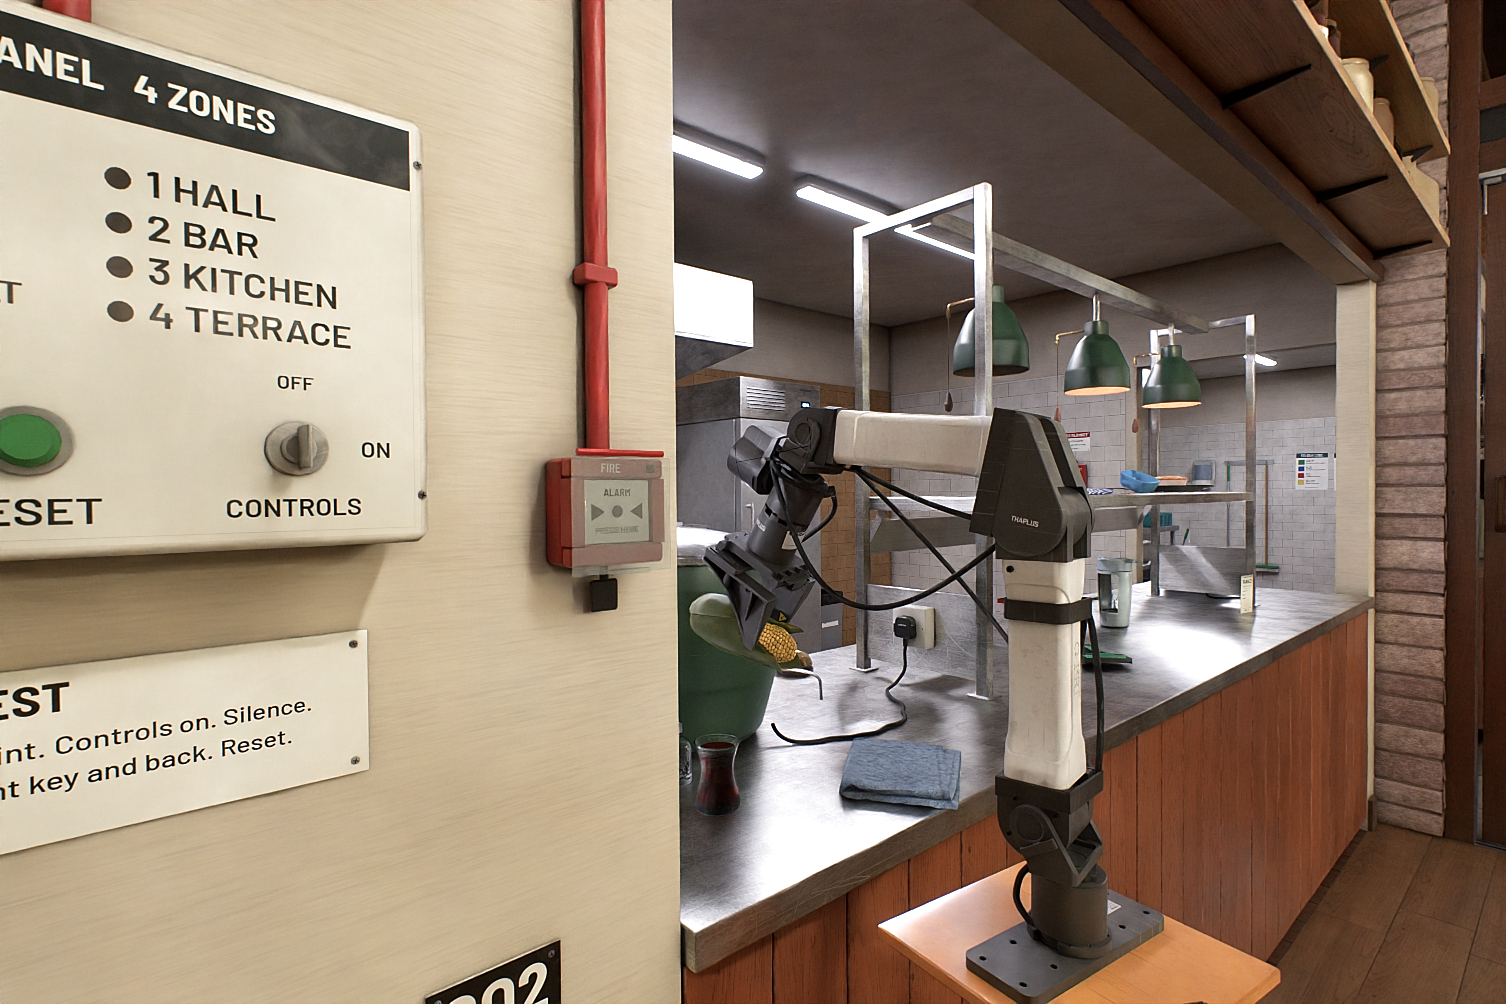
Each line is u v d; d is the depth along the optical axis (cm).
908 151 302.5
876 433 74.6
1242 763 183.5
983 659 147.2
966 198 148.4
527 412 60.5
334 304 44.1
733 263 449.1
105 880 43.6
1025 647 65.3
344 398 44.5
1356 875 250.7
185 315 39.5
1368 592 281.8
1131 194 348.5
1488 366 268.8
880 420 74.3
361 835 52.6
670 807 70.1
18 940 41.2
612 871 66.0
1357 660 269.9
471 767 57.7
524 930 60.6
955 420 69.3
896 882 92.9
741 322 398.4
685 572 112.8
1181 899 156.9
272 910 49.1
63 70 36.3
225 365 40.7
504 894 59.5
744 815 95.0
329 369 44.0
